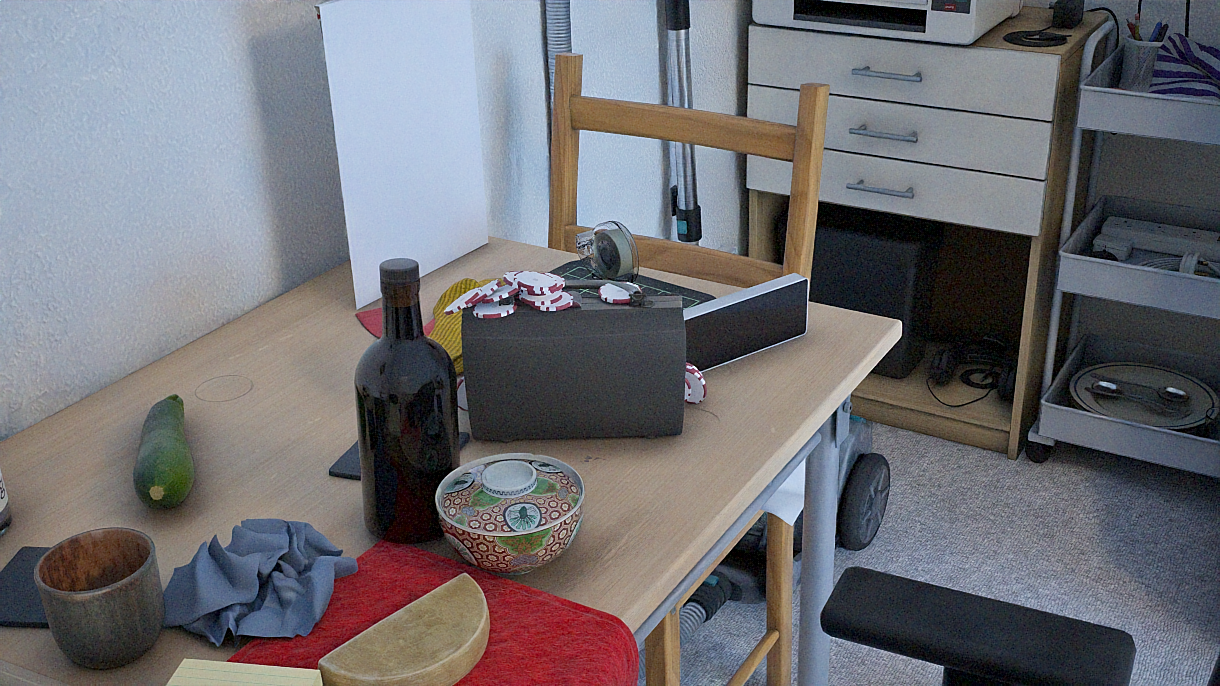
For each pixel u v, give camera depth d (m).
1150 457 2.467
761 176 2.670
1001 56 2.334
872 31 2.420
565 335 1.237
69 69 1.338
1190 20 2.502
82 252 1.396
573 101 1.869
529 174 2.080
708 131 1.787
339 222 1.727
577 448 1.284
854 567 1.206
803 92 1.690
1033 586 2.290
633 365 1.242
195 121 1.490
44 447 1.315
